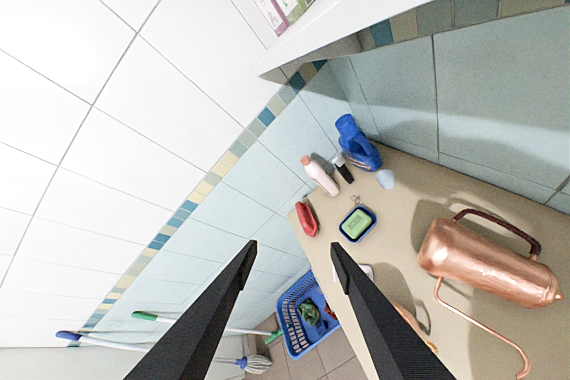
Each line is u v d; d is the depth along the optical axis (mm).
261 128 497
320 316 1114
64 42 275
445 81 257
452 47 214
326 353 989
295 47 156
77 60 293
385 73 340
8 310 505
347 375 867
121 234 514
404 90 336
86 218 449
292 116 512
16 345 598
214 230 646
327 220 575
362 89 442
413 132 415
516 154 249
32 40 258
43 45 266
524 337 213
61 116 324
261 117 480
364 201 518
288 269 1042
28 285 486
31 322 565
